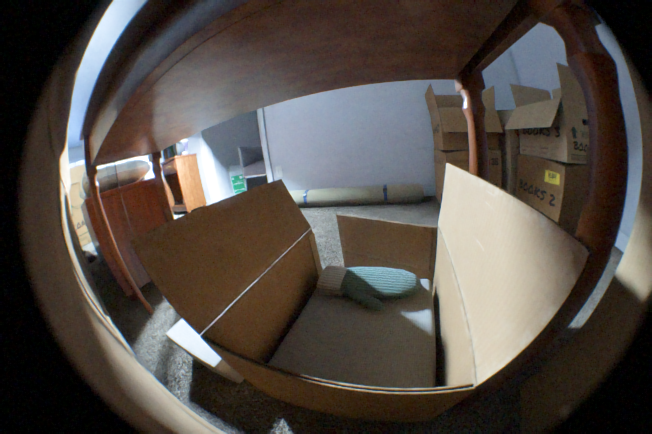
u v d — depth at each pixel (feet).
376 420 0.617
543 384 0.303
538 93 2.392
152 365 0.771
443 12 0.333
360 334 1.048
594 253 0.190
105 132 0.605
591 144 0.189
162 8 0.244
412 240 1.674
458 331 0.654
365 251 2.052
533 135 2.343
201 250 0.826
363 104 5.043
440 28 0.436
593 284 0.184
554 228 0.257
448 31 0.447
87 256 2.297
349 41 0.570
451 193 1.169
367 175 5.659
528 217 0.363
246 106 1.251
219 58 0.497
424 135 4.921
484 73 3.828
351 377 0.735
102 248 1.284
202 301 0.698
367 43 0.593
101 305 0.815
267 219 1.354
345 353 0.909
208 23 0.280
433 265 1.629
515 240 0.412
